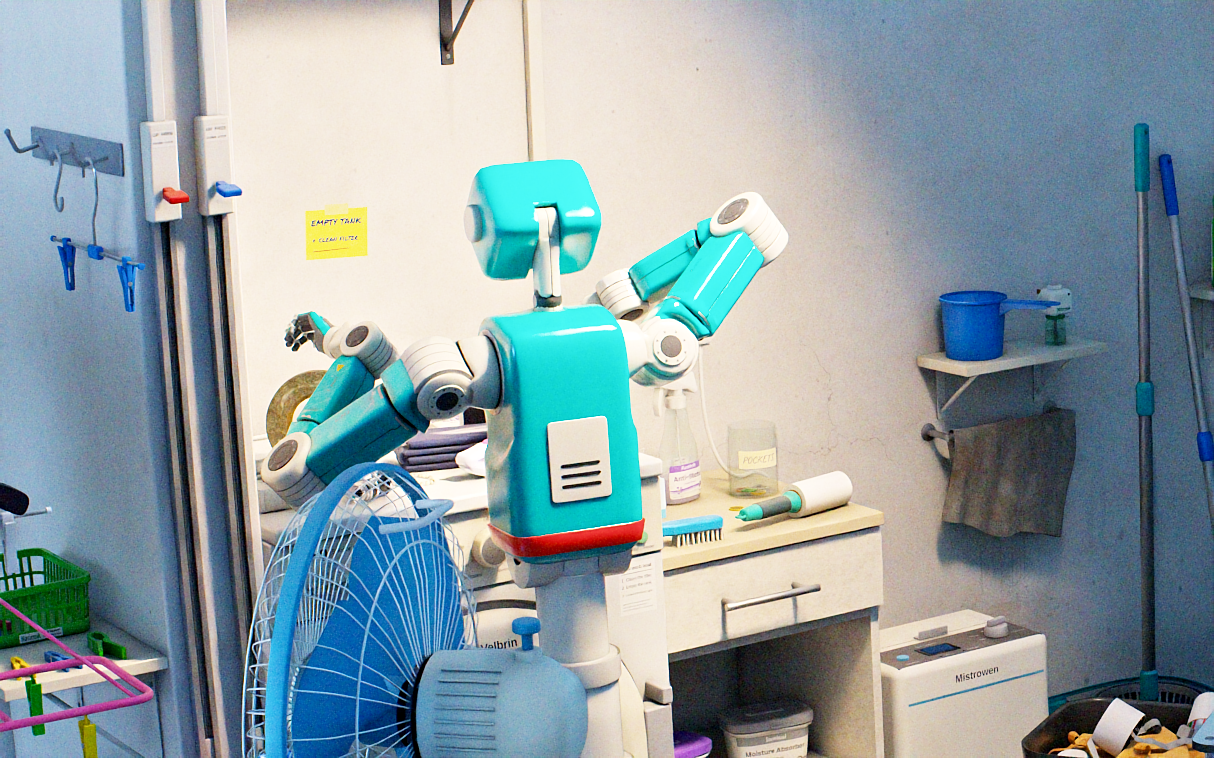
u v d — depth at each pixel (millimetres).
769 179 4701
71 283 3371
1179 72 5282
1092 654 5347
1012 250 5075
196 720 3379
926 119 4903
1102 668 5369
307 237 4146
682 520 4205
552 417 3451
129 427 3351
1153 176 5276
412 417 3423
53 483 3608
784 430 4796
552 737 2361
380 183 4217
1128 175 5234
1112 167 5205
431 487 3761
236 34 4020
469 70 4292
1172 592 5464
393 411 3416
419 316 4296
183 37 3258
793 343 4783
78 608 3497
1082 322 5211
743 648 4740
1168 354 5367
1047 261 5134
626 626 3935
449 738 2355
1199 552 5497
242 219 4071
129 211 3253
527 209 3459
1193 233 5365
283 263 4127
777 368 4768
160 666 3357
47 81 3421
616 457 3503
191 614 3354
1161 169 5267
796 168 4734
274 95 4076
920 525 5024
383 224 4231
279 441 3479
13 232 3598
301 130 4115
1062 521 5152
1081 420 5244
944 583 5080
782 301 4755
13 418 3703
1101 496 5305
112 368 3369
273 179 4095
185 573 3341
